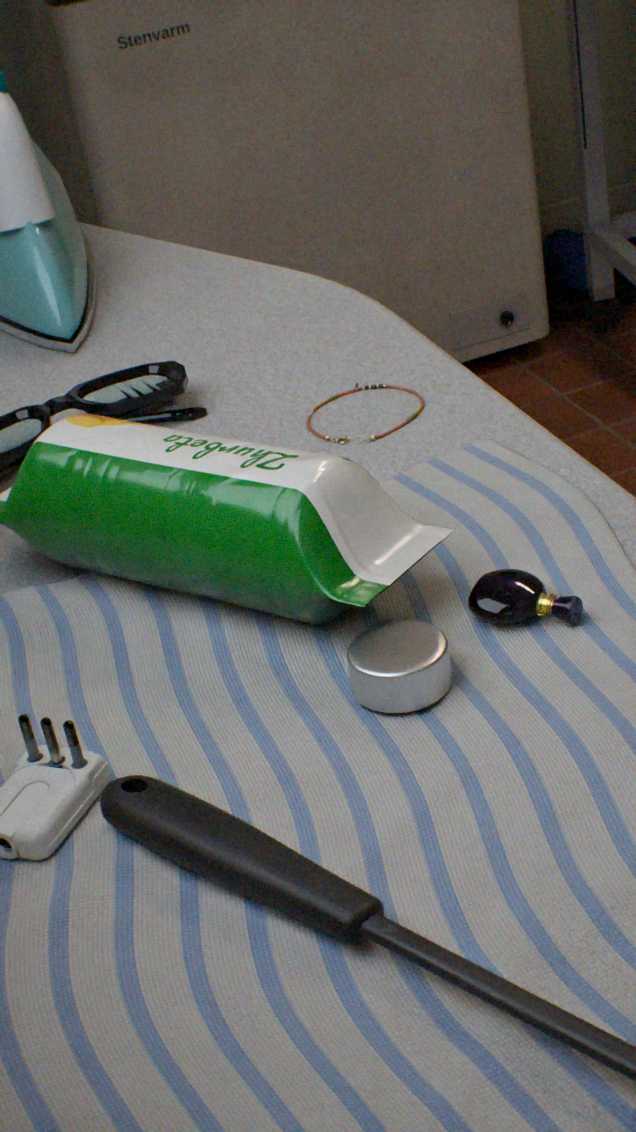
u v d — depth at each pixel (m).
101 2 2.454
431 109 2.709
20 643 0.697
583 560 0.682
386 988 0.489
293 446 0.820
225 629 0.677
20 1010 0.508
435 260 2.831
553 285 3.260
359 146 2.693
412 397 0.847
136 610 0.701
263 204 2.679
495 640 0.642
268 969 0.506
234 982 0.502
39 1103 0.474
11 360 0.981
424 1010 0.480
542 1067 0.455
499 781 0.566
